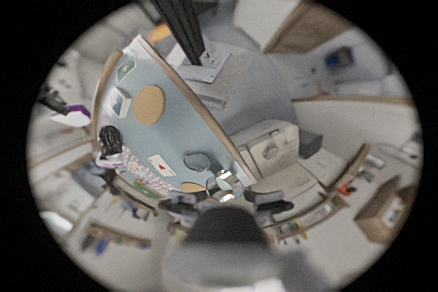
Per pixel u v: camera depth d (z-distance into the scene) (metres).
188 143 0.137
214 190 0.122
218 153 0.153
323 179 0.312
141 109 0.079
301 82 0.379
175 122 0.112
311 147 0.470
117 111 0.053
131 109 0.075
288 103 0.605
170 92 0.078
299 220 0.196
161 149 0.140
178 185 0.224
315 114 0.392
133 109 0.077
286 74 0.363
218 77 0.208
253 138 0.517
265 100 0.616
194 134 0.128
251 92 0.572
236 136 0.749
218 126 0.102
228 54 0.118
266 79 0.458
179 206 0.062
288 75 0.365
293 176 0.497
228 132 0.833
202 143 0.139
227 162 0.167
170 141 0.132
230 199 0.121
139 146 0.130
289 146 0.458
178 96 0.086
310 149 0.483
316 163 0.462
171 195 0.073
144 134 0.115
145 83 0.052
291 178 0.496
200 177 0.195
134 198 0.427
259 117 0.736
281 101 0.602
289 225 0.201
